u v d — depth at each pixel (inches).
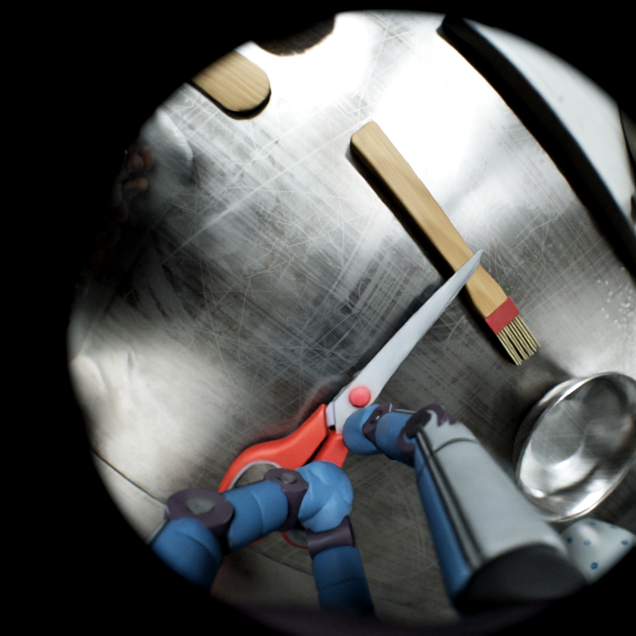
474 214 5.71
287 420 5.82
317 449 6.10
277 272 5.18
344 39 4.47
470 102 5.20
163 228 4.59
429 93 5.01
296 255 5.19
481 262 5.96
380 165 4.82
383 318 5.78
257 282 5.15
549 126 5.36
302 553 6.64
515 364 6.35
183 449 5.49
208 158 4.51
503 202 5.78
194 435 5.48
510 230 5.94
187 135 4.33
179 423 5.36
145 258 4.63
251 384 5.51
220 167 4.59
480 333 6.31
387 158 4.82
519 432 6.24
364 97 4.81
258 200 4.85
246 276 5.08
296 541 6.03
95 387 4.83
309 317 5.48
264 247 5.04
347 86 4.71
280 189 4.89
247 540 2.86
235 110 4.31
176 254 4.74
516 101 5.36
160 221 4.56
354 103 4.80
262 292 5.20
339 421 5.60
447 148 5.32
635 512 9.71
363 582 3.41
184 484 5.64
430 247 5.56
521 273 6.21
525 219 5.96
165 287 4.81
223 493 3.03
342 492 4.13
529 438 5.56
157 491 5.54
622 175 5.56
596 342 7.11
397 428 3.49
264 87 4.29
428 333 6.06
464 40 4.76
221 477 5.79
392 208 5.36
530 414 6.16
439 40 4.79
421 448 2.71
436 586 7.94
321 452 5.68
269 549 6.43
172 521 2.26
